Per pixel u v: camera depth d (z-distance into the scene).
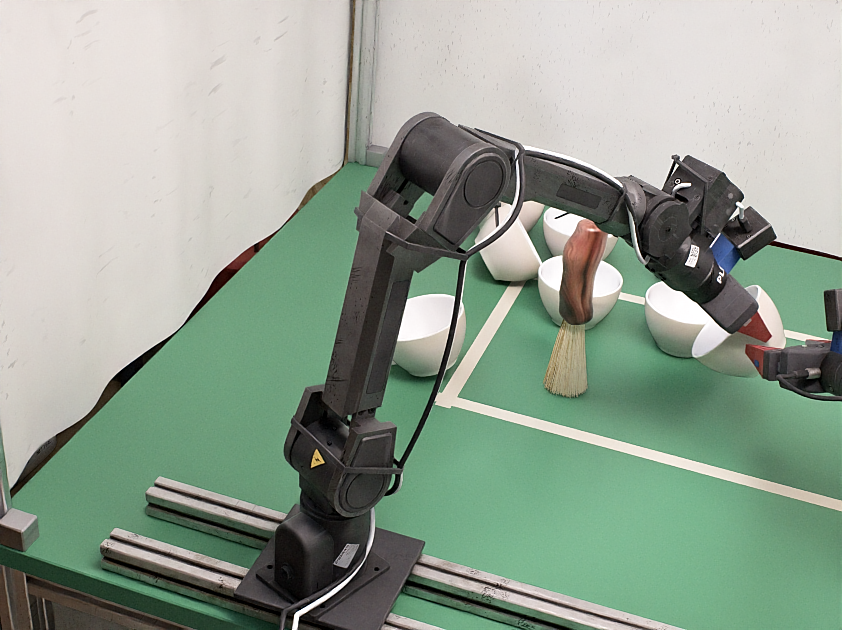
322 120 1.908
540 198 1.082
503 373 1.538
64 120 1.226
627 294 1.727
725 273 1.306
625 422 1.469
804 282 1.795
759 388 1.551
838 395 1.228
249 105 1.648
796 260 1.851
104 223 1.367
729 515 1.337
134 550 1.181
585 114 1.892
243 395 1.459
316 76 1.849
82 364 1.370
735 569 1.264
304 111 1.827
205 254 1.620
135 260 1.444
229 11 1.531
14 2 1.112
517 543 1.275
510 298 1.694
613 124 1.891
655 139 1.880
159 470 1.332
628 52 1.829
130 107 1.349
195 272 1.595
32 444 1.333
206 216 1.600
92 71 1.269
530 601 1.162
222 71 1.555
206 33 1.484
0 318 1.208
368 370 1.044
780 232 1.891
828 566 1.277
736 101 1.807
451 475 1.361
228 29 1.541
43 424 1.345
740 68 1.782
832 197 1.837
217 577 1.159
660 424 1.470
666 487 1.370
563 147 1.928
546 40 1.868
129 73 1.330
